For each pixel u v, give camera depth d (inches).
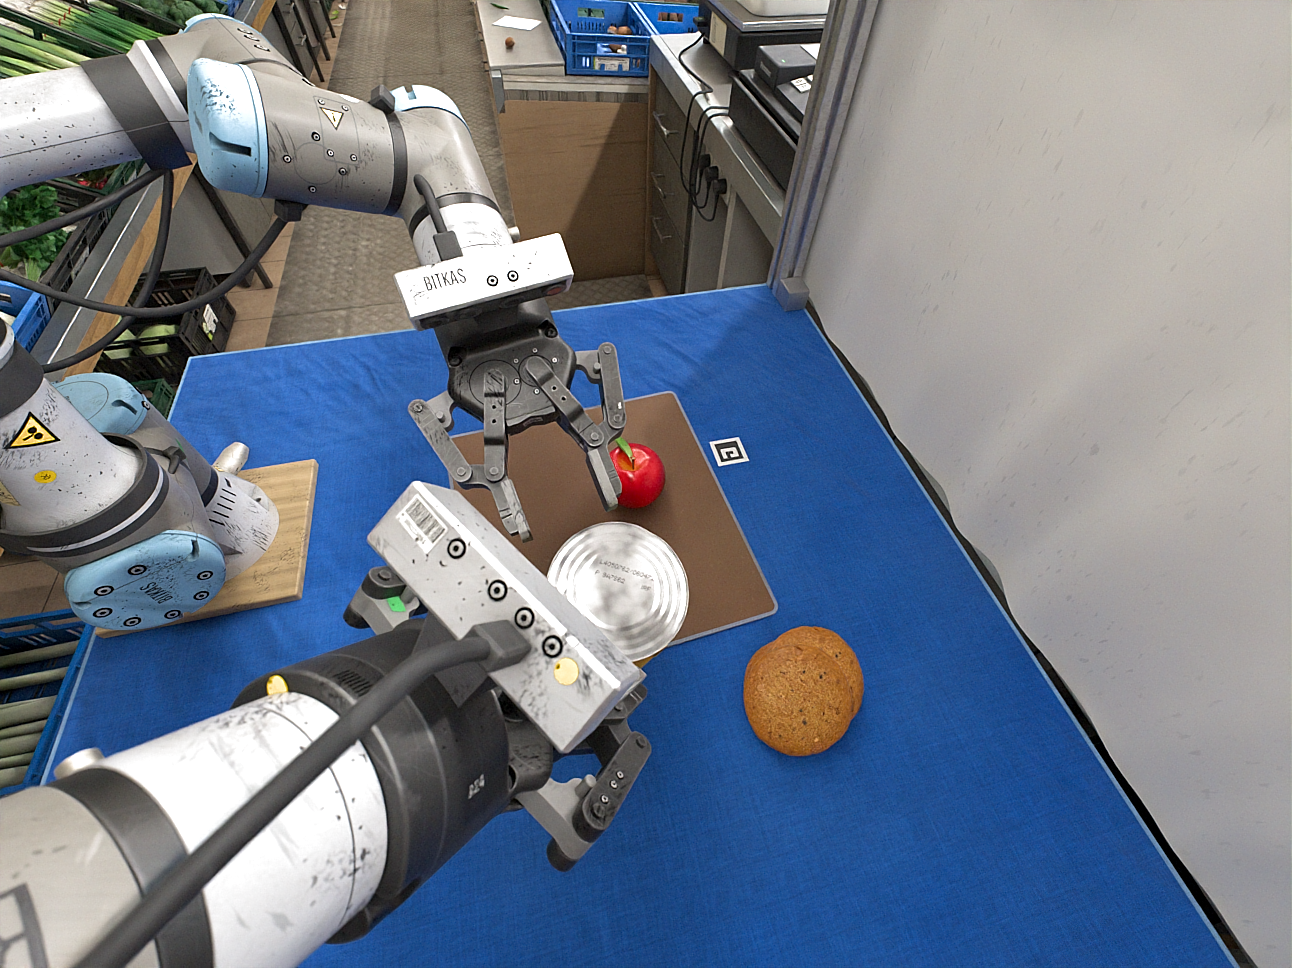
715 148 55.25
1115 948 17.32
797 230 33.09
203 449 27.85
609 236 89.57
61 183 59.22
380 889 5.67
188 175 70.87
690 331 34.40
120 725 20.25
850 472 28.19
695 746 20.40
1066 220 18.78
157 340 71.73
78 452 13.91
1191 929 17.65
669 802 19.31
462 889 17.71
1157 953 17.28
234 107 11.14
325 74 145.01
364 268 95.05
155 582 16.20
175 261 85.39
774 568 24.83
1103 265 18.12
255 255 13.45
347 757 5.51
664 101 71.12
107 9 80.46
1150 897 18.12
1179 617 17.52
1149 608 18.31
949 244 24.14
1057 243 19.25
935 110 23.31
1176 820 18.65
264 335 84.18
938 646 22.92
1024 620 23.24
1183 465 16.55
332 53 154.01
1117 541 18.77
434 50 157.70
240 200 87.79
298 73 13.16
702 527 25.87
